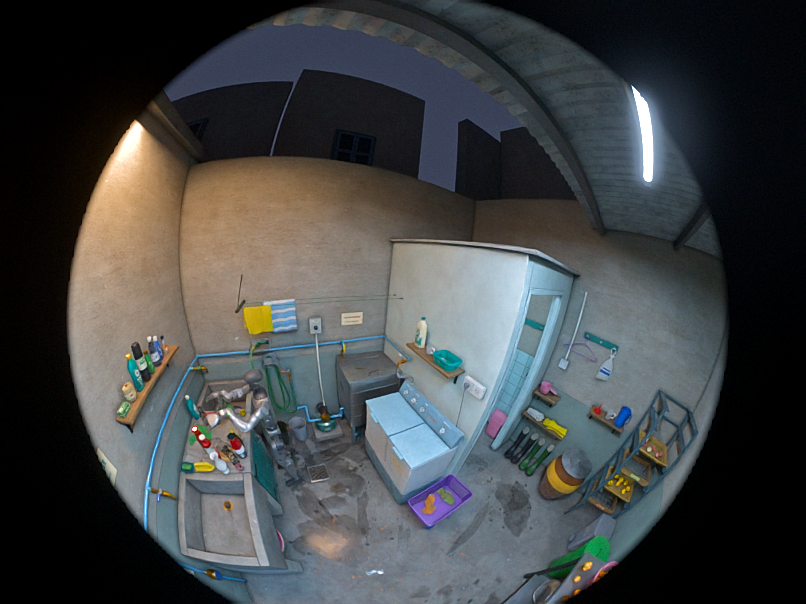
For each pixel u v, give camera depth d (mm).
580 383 1416
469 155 3243
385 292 2191
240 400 1638
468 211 2371
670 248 465
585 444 1228
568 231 1411
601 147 292
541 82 172
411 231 2089
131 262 391
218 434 962
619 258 993
